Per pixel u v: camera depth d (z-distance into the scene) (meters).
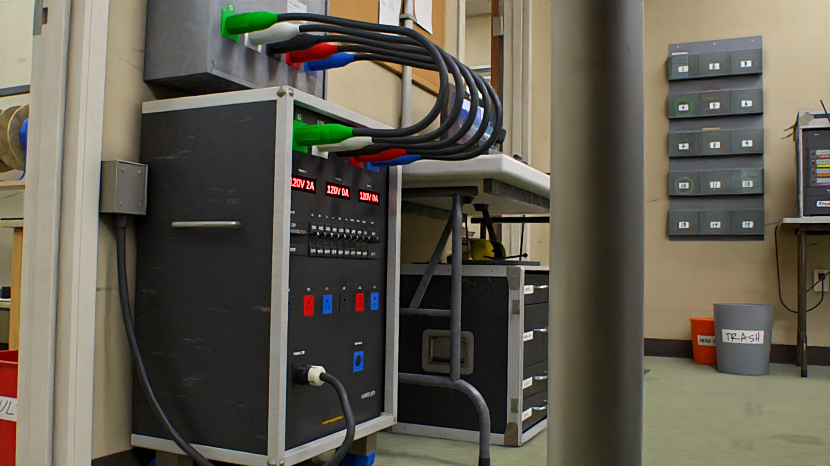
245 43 1.541
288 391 1.378
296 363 1.403
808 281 3.871
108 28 1.417
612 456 0.278
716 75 4.073
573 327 0.285
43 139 1.358
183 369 1.396
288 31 1.513
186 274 1.404
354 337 1.604
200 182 1.401
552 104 0.301
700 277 4.105
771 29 4.008
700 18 4.172
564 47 0.294
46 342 1.327
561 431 0.287
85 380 1.352
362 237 1.610
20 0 3.360
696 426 2.269
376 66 2.423
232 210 1.365
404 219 2.610
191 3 1.455
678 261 4.159
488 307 2.026
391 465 1.771
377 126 1.636
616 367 0.280
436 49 1.295
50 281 1.330
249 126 1.358
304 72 1.745
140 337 1.447
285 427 1.369
